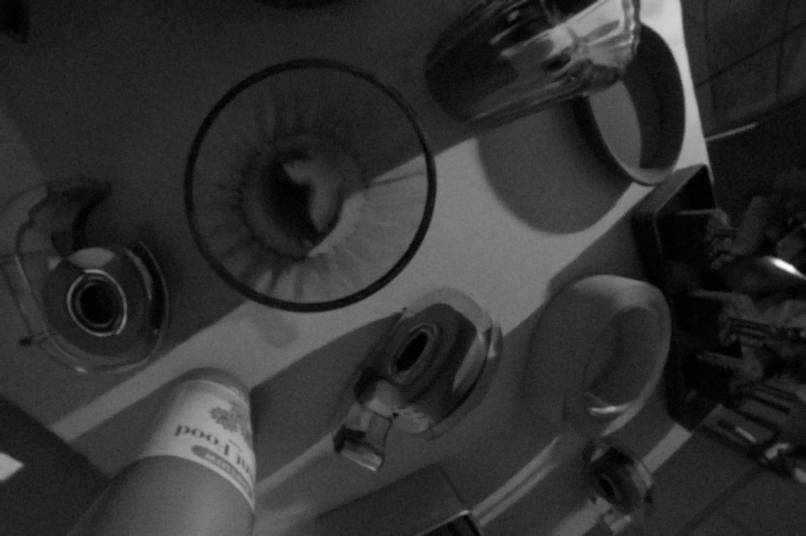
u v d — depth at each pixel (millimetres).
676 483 832
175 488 88
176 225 169
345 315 201
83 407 164
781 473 776
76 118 144
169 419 123
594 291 213
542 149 220
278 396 197
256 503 203
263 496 203
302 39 172
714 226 212
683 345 296
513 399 242
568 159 226
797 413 218
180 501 86
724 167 1456
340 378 206
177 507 84
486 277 221
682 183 227
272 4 159
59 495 172
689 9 1240
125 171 156
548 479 271
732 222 1344
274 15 164
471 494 248
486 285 222
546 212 227
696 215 224
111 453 172
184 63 156
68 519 171
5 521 157
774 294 173
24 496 163
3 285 147
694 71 1304
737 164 1484
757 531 721
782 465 722
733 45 1344
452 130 202
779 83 1465
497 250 221
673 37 244
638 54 223
